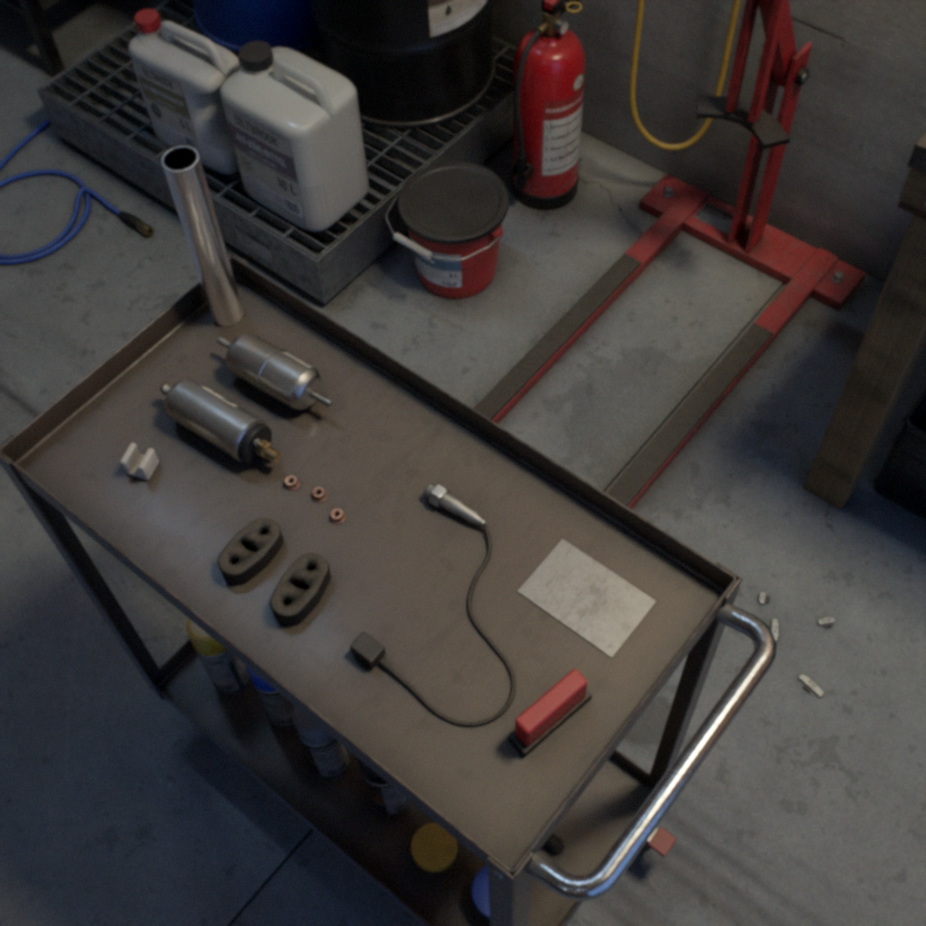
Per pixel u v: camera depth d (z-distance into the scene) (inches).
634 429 89.04
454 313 96.33
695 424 87.34
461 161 101.85
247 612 47.49
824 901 69.50
